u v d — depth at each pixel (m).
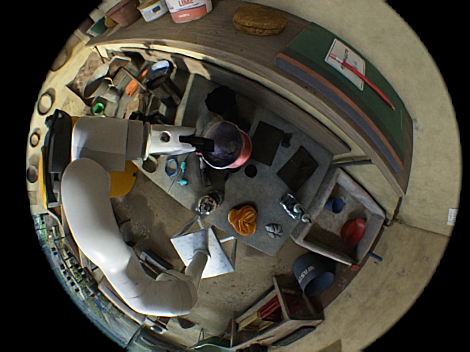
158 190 1.428
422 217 0.310
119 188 1.171
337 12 0.101
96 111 0.628
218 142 0.354
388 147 0.134
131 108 0.588
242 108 0.662
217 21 0.161
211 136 0.334
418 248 0.295
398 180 0.150
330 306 0.733
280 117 0.662
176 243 0.707
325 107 0.157
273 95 0.525
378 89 0.139
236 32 0.159
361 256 0.718
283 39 0.159
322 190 0.773
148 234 1.397
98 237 0.081
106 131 0.127
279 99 0.526
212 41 0.157
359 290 0.612
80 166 0.075
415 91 0.100
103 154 0.131
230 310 1.345
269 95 0.539
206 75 0.628
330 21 0.135
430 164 0.157
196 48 0.167
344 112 0.153
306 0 0.111
